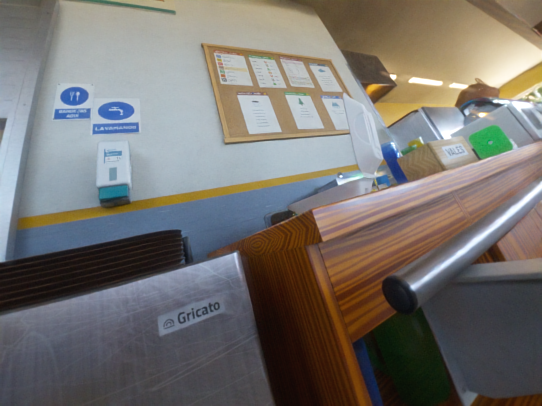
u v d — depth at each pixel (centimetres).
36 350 17.7
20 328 18.0
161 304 22.8
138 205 86.8
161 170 96.8
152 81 118.1
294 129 136.1
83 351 18.9
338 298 27.2
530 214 52.7
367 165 45.3
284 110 141.2
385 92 267.4
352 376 23.3
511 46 448.8
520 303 17.3
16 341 17.5
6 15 101.1
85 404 17.2
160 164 98.0
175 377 20.3
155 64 124.4
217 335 23.2
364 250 32.0
